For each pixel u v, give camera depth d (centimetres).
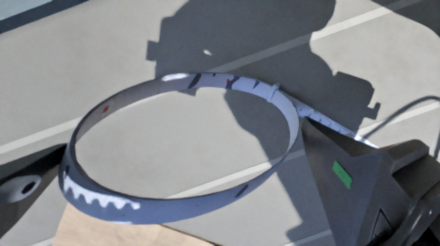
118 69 12.2
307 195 14.8
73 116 12.6
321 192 8.3
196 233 15.0
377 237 5.4
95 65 12.1
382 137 14.2
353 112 13.7
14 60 11.7
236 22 12.0
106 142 13.1
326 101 13.4
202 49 12.2
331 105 13.5
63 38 11.6
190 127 13.2
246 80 12.0
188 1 11.6
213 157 13.8
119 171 13.6
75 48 11.8
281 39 12.4
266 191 14.6
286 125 13.6
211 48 12.2
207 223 14.9
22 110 12.4
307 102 13.3
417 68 13.2
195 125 13.2
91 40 11.8
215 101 12.9
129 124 12.9
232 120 13.3
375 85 13.3
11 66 11.8
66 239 14.2
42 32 11.5
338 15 12.3
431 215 5.8
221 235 15.1
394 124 14.0
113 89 12.4
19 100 12.2
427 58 13.1
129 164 13.5
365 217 6.3
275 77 12.8
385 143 14.3
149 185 13.9
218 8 11.8
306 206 15.0
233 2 11.8
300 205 15.0
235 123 13.3
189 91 12.7
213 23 11.9
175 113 13.0
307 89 13.1
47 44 11.7
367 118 13.8
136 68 12.2
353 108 13.6
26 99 12.3
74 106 12.5
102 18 11.5
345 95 13.4
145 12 11.6
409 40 12.8
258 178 7.4
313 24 12.3
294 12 12.1
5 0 12.6
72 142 5.2
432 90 13.6
